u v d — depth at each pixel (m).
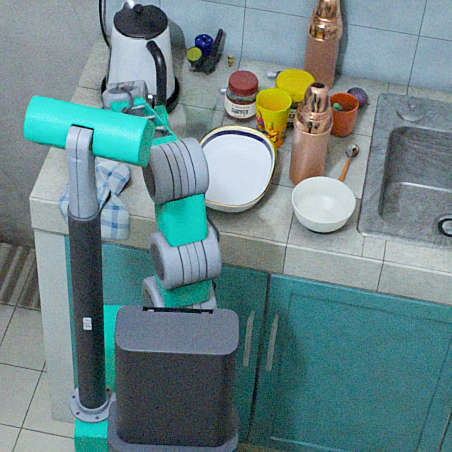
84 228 1.912
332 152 2.832
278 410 3.089
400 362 2.850
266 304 2.807
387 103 2.953
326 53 2.865
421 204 2.980
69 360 3.127
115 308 2.469
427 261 2.619
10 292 3.645
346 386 2.959
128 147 1.796
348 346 2.845
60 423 3.344
